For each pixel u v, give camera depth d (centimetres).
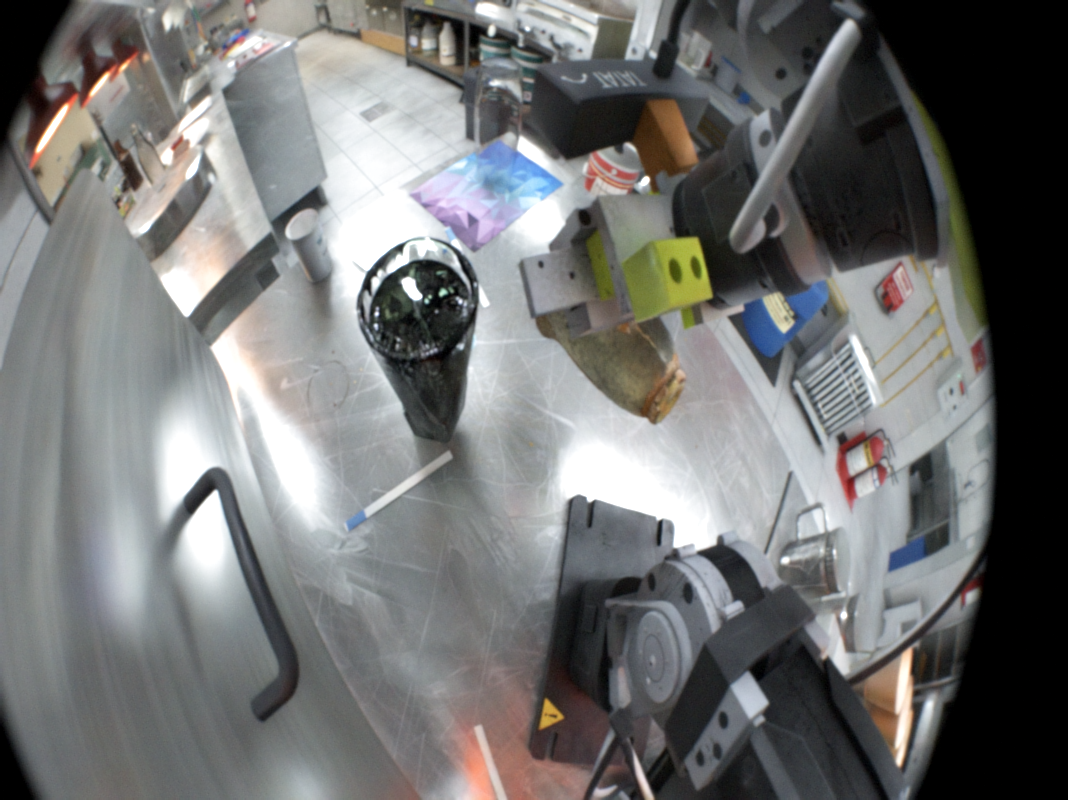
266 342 35.4
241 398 33.1
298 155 130.9
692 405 34.5
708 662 9.5
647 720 23.4
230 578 15.7
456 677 25.9
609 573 27.8
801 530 29.6
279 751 11.1
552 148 189.7
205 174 42.1
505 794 22.5
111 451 8.4
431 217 41.8
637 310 10.8
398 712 24.7
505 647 26.8
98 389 8.2
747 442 33.3
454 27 241.4
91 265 8.1
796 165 5.3
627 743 15.0
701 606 11.4
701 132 142.7
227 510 14.2
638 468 32.0
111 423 8.9
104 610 5.1
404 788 20.2
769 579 11.1
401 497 30.5
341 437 32.1
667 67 9.8
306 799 10.3
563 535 29.9
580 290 12.7
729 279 9.9
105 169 165.9
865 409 89.4
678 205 11.0
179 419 16.9
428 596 28.0
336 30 320.5
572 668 24.6
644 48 100.4
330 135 195.4
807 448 130.0
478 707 25.1
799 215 5.5
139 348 13.4
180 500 13.7
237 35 117.3
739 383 36.0
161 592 9.0
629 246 11.0
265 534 24.3
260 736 10.5
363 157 182.5
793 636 9.0
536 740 23.3
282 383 33.8
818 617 16.0
